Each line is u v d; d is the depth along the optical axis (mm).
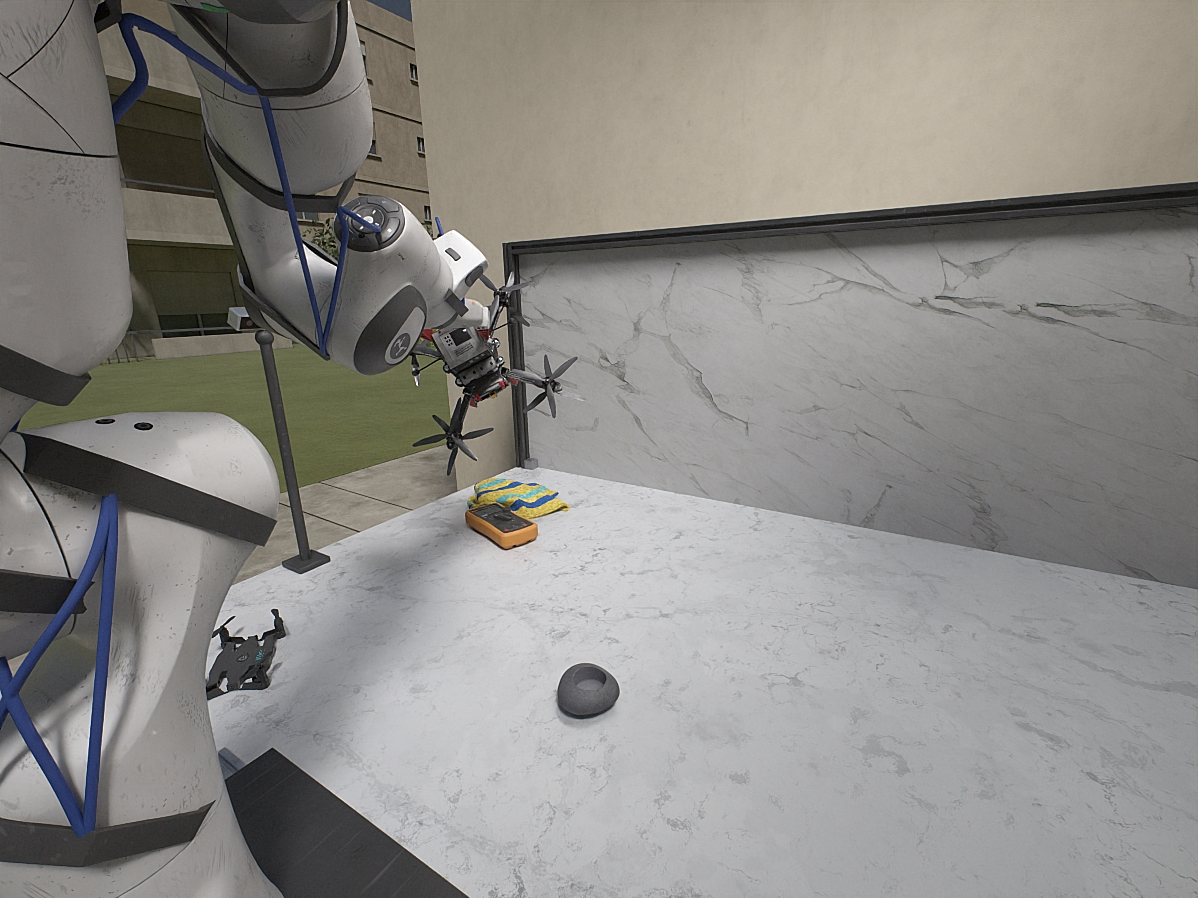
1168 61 863
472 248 687
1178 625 780
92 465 261
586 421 1428
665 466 1335
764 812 511
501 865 468
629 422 1358
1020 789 530
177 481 296
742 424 1204
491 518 1111
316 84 336
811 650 741
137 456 287
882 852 473
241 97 345
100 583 268
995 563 965
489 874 461
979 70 987
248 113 353
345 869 442
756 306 1125
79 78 201
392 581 944
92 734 266
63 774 269
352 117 385
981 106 998
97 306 229
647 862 468
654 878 455
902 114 1064
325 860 449
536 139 1528
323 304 552
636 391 1326
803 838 486
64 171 202
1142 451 865
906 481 1057
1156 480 864
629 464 1390
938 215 910
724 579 929
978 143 1012
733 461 1237
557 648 756
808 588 896
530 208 1596
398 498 3340
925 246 948
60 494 256
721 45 1211
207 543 309
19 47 181
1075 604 836
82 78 203
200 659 323
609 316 1314
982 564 963
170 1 252
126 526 273
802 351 1099
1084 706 633
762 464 1203
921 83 1037
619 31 1327
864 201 1134
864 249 998
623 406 1356
